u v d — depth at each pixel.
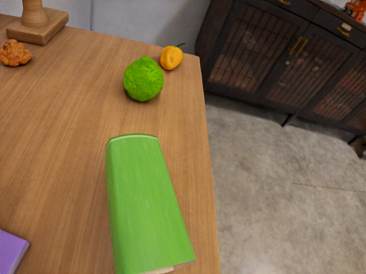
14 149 0.202
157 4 1.691
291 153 1.709
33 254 0.152
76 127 0.244
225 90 1.559
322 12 1.085
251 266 1.024
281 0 1.018
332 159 1.853
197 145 0.283
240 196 1.290
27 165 0.196
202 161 0.268
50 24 0.330
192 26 1.847
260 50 1.301
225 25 1.182
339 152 1.972
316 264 1.124
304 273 1.069
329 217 1.388
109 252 0.173
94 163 0.223
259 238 1.141
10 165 0.190
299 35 1.205
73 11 1.342
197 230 0.210
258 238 1.139
